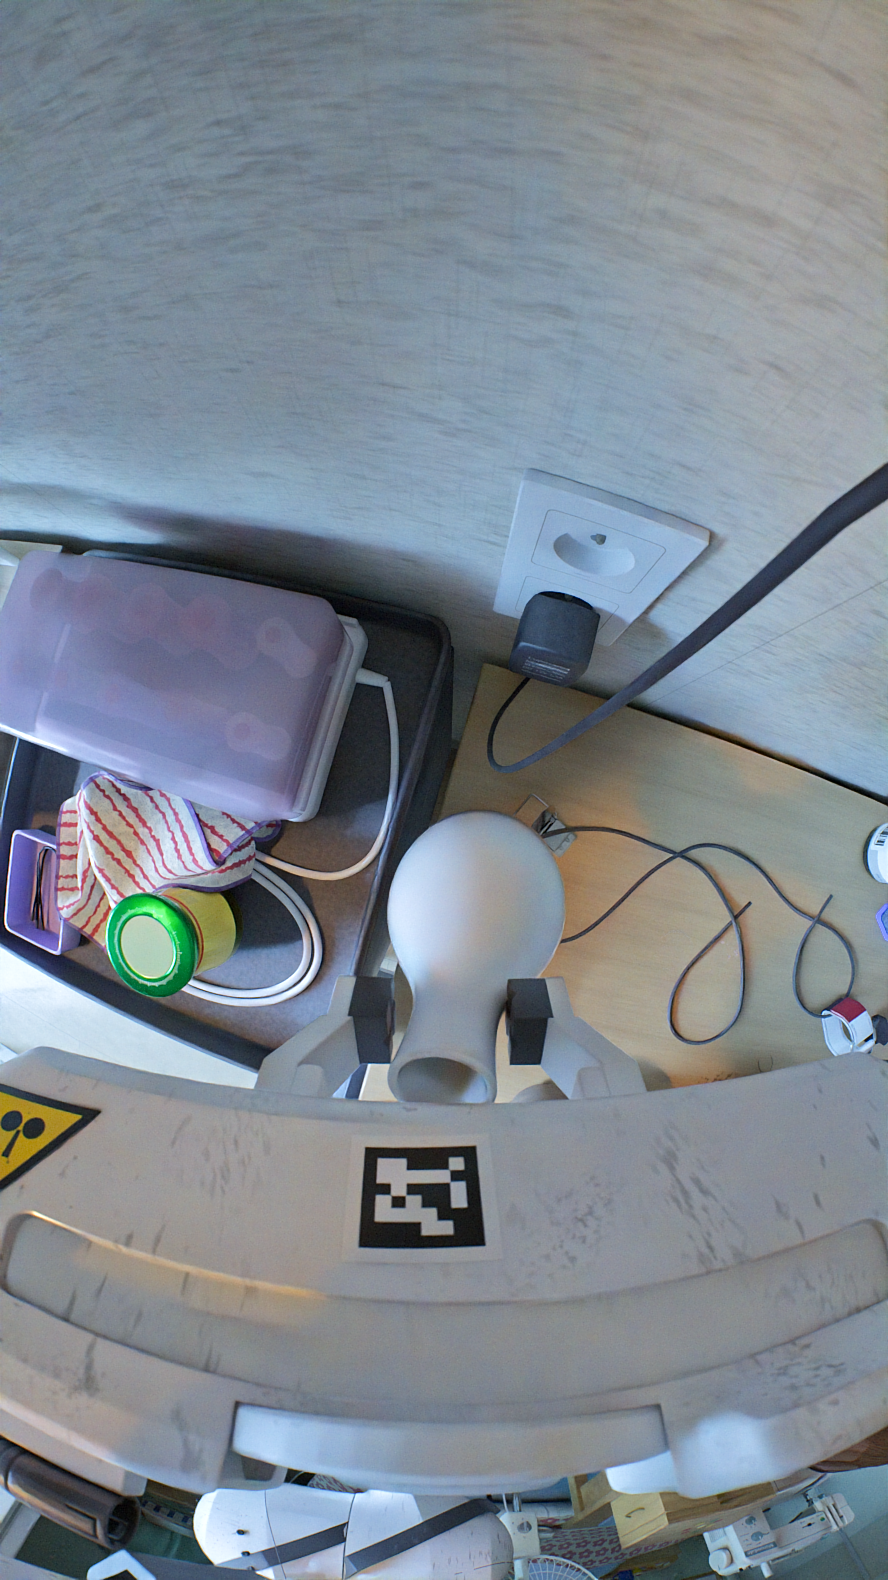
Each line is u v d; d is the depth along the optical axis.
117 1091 0.078
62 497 0.297
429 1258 0.057
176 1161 0.068
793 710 0.351
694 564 0.222
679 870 0.452
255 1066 0.359
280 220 0.087
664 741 0.456
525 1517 0.420
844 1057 0.085
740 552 0.197
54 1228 0.051
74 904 0.357
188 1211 0.059
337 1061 0.114
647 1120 0.079
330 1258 0.056
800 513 0.156
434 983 0.132
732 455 0.143
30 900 0.389
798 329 0.084
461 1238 0.060
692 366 0.113
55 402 0.177
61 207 0.066
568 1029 0.113
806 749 0.427
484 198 0.076
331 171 0.070
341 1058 0.115
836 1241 0.050
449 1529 0.129
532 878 0.163
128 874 0.359
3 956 1.193
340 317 0.127
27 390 0.164
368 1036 0.120
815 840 0.453
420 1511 0.146
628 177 0.060
